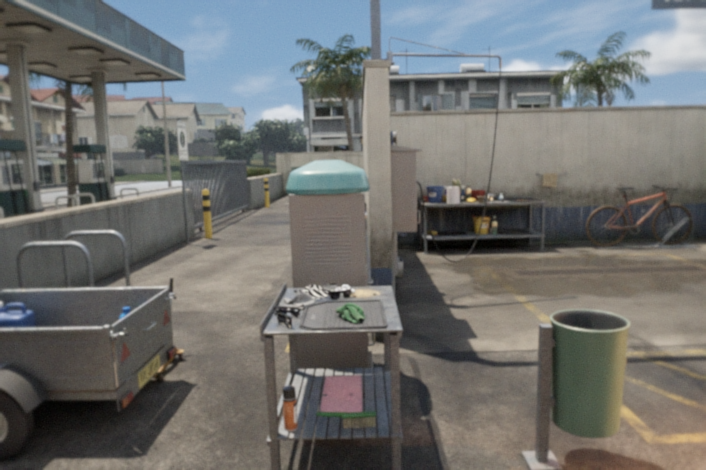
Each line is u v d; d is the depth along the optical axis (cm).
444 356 400.0
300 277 326.7
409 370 375.6
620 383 238.5
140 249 836.9
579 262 728.3
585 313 262.5
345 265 325.3
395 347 232.5
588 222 826.0
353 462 262.5
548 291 579.1
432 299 561.7
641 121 860.5
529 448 269.8
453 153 871.3
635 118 859.9
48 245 503.8
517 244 889.1
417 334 450.9
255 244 977.3
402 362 390.8
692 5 406.5
